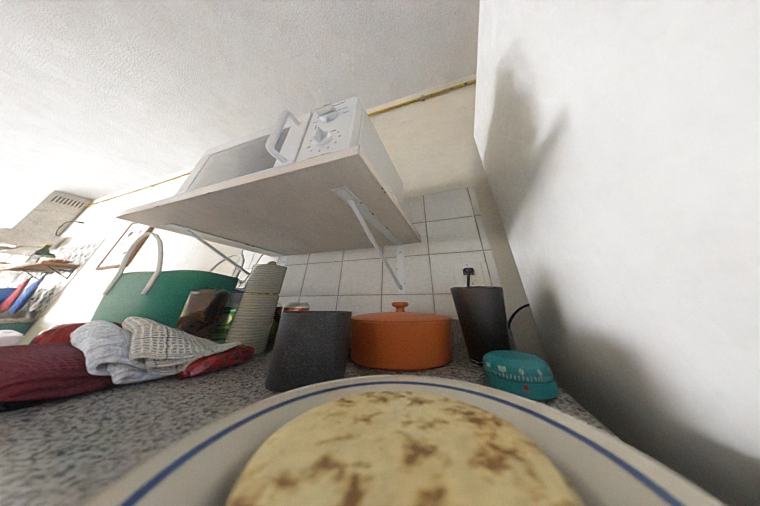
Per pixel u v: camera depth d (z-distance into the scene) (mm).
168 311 427
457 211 630
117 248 1311
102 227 1654
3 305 1312
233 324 373
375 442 101
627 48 131
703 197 106
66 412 167
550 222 274
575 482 90
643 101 127
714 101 96
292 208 402
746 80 85
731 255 99
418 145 850
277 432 110
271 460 90
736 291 100
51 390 182
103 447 126
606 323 198
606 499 81
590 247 202
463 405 138
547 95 229
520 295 470
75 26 810
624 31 131
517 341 431
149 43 862
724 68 90
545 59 221
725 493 120
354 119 372
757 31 80
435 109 935
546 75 224
